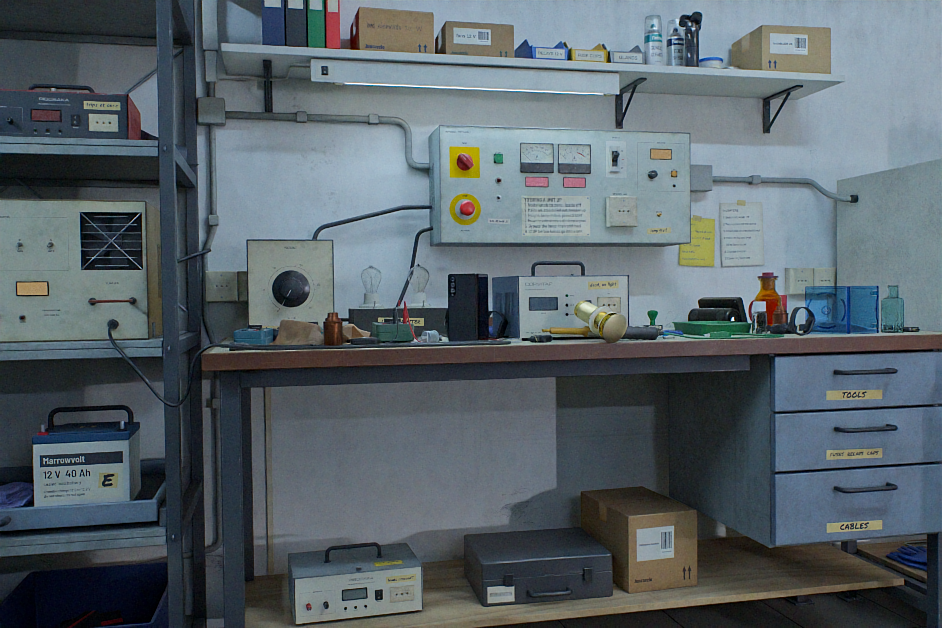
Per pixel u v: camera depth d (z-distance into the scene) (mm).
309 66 2219
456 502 2511
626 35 2596
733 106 2680
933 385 2054
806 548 2545
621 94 2591
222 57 2340
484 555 2156
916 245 2377
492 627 2528
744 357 1982
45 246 1793
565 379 2577
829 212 2763
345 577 2013
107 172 2133
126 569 2233
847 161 2773
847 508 2009
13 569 2252
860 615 2587
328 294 2122
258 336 1812
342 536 2440
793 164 2730
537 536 2319
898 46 2806
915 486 2049
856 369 2006
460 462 2511
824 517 1996
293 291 2059
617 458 2620
